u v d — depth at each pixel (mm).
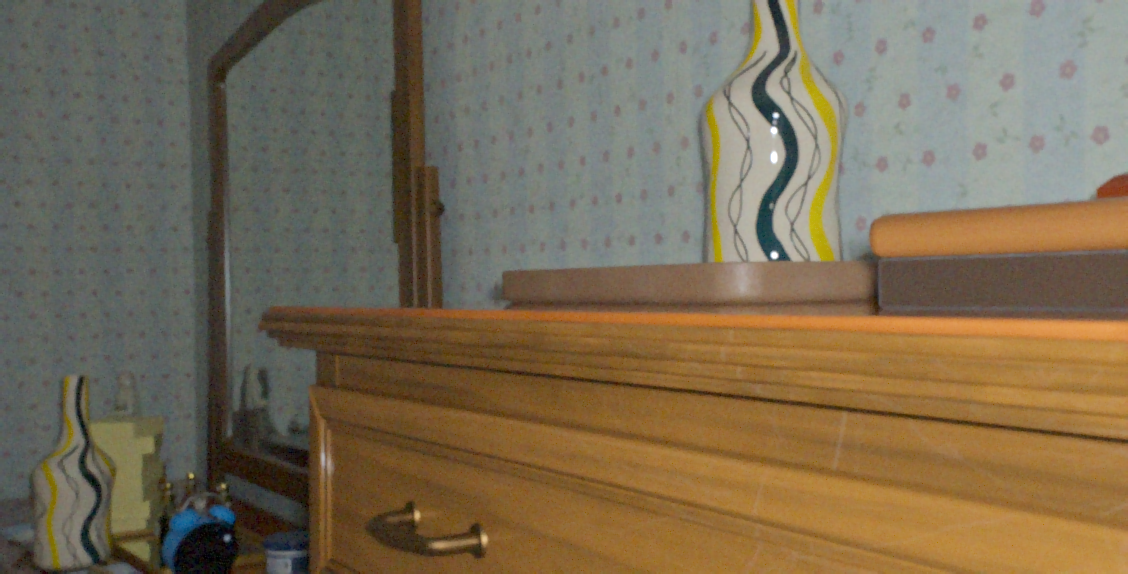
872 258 1049
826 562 421
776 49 959
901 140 1020
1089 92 876
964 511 364
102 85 2819
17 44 2731
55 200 2763
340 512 812
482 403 667
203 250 2844
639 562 517
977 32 956
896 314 401
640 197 1341
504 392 645
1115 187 660
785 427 458
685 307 567
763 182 932
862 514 398
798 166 931
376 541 760
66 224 2774
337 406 799
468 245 1700
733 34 1203
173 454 2890
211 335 2556
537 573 590
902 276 477
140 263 2855
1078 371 312
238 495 2632
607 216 1398
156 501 2243
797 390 414
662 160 1305
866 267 647
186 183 2912
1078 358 314
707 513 472
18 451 2721
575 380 584
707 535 477
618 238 1379
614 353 490
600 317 510
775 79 937
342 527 809
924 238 465
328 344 795
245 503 2456
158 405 2873
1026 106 919
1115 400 309
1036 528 343
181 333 2902
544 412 610
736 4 1199
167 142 2891
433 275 1663
